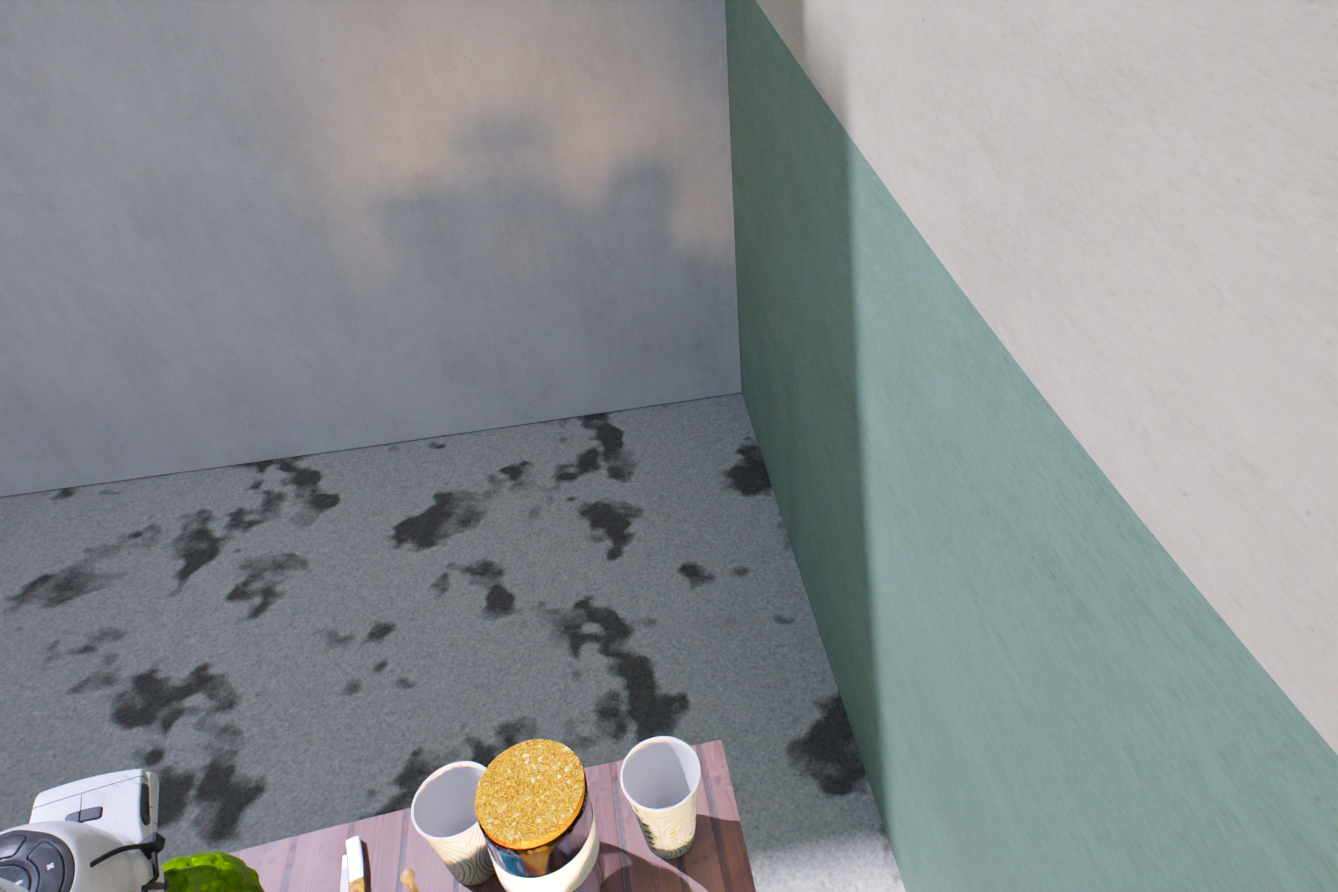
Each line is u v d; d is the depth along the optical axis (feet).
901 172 3.802
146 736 7.148
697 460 9.008
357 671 7.394
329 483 9.202
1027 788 3.488
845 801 6.225
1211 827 2.376
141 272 8.207
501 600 7.820
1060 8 2.482
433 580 8.069
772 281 7.018
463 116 7.704
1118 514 2.513
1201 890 2.481
